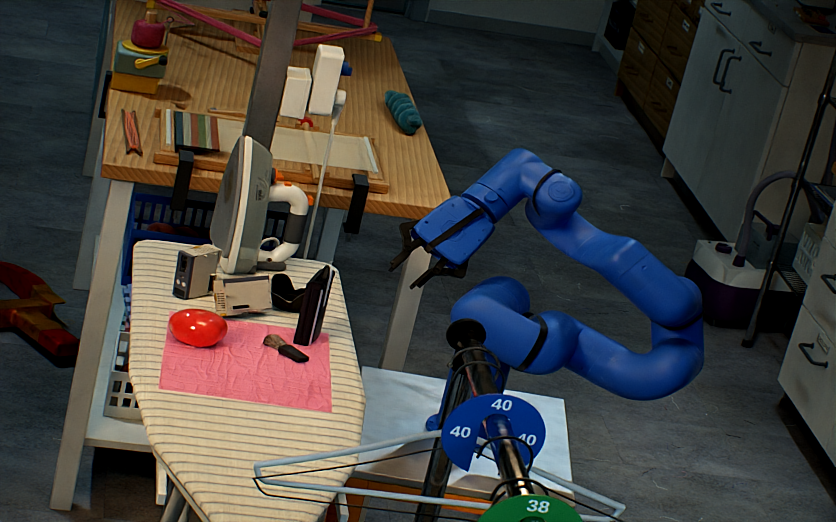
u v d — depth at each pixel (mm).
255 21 5442
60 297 5870
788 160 6914
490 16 9773
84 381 4592
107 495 4814
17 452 4937
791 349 5874
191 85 5029
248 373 3487
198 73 5138
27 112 7404
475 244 3582
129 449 4701
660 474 5458
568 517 1972
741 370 6262
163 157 4427
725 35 7493
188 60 5233
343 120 4977
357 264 6540
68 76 7909
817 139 6894
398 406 3833
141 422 4804
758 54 7105
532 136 8251
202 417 3298
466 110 8439
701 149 7538
